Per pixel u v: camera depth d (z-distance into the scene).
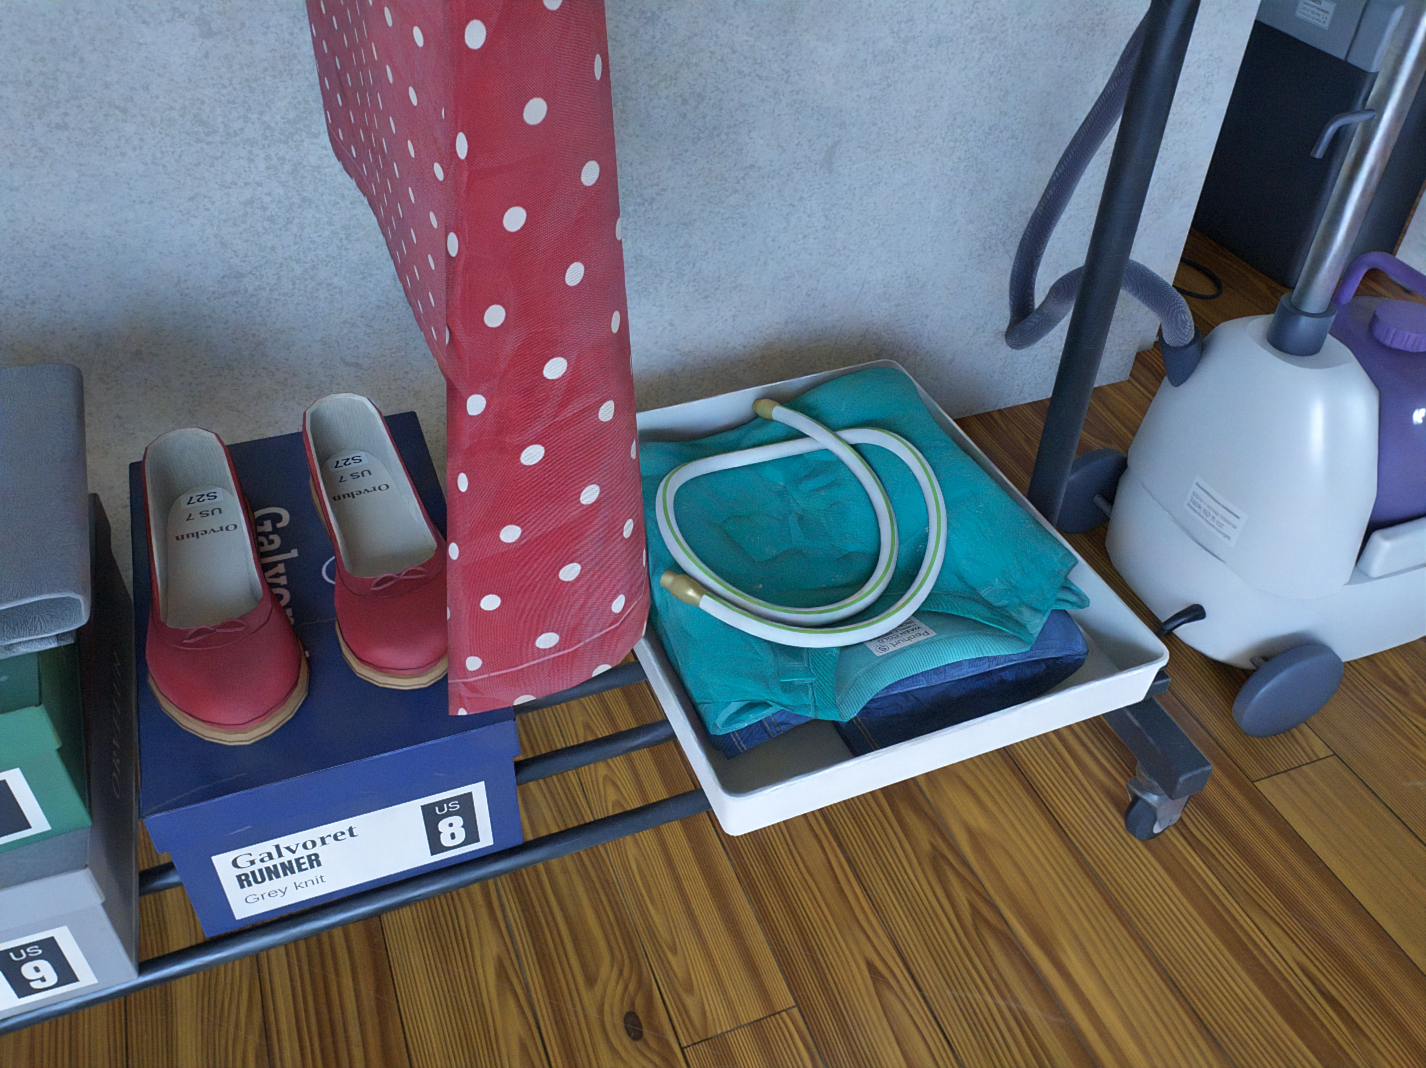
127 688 0.851
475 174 0.369
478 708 0.489
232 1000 0.896
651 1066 0.866
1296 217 1.647
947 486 0.929
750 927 0.948
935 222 1.263
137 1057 0.865
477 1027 0.884
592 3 0.382
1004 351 1.414
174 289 1.017
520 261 0.393
